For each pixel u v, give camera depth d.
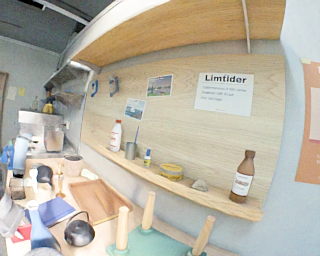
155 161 0.586
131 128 0.695
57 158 0.935
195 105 0.501
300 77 0.295
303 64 0.283
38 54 2.201
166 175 0.434
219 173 0.423
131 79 0.739
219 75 0.454
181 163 0.512
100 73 1.027
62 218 0.375
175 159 0.529
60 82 1.796
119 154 0.634
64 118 1.532
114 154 0.578
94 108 0.973
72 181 0.691
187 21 0.406
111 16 1.132
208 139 0.461
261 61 0.365
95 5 1.932
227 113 0.430
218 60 0.460
